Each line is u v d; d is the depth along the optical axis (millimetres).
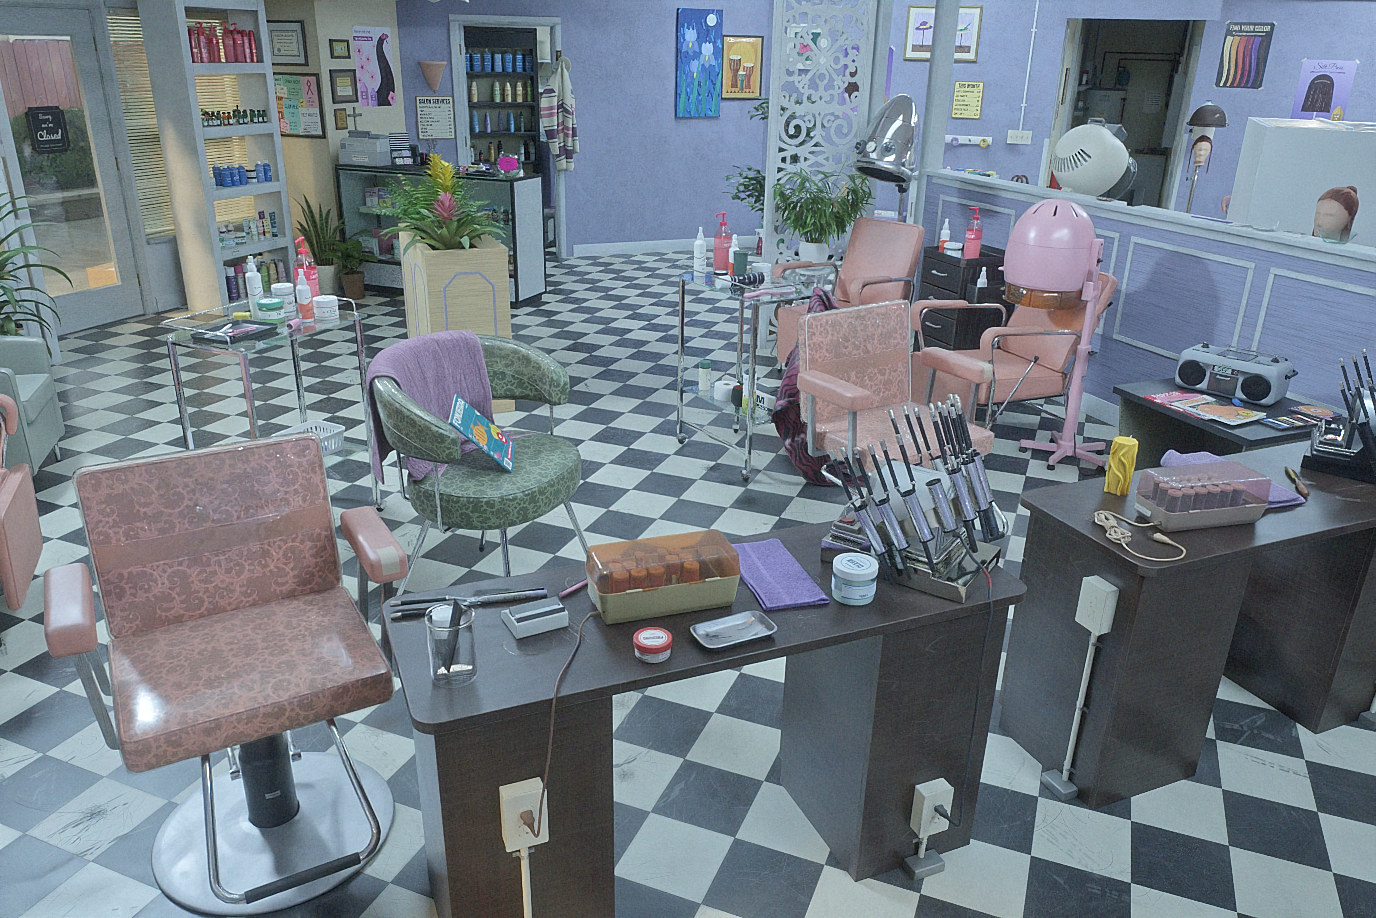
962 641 2261
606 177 9527
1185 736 2719
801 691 2557
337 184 7842
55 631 1993
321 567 2589
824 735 2471
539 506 3281
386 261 7923
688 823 2600
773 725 2988
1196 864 2499
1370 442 2787
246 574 2487
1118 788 2684
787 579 2246
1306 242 4337
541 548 4016
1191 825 2627
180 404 3701
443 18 8483
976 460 2235
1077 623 2635
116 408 5435
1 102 5605
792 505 4448
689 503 4445
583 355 6558
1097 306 4913
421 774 2181
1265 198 5458
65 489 4443
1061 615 2687
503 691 1850
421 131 8730
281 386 5841
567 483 3394
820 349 3820
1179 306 5023
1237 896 2404
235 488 2437
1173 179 10492
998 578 2292
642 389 5925
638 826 2587
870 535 2201
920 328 5183
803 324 3778
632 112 9399
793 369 4490
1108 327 5470
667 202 9854
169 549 2384
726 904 2354
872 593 2165
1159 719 2642
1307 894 2412
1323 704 2957
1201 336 4926
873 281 5654
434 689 1851
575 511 4344
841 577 2224
